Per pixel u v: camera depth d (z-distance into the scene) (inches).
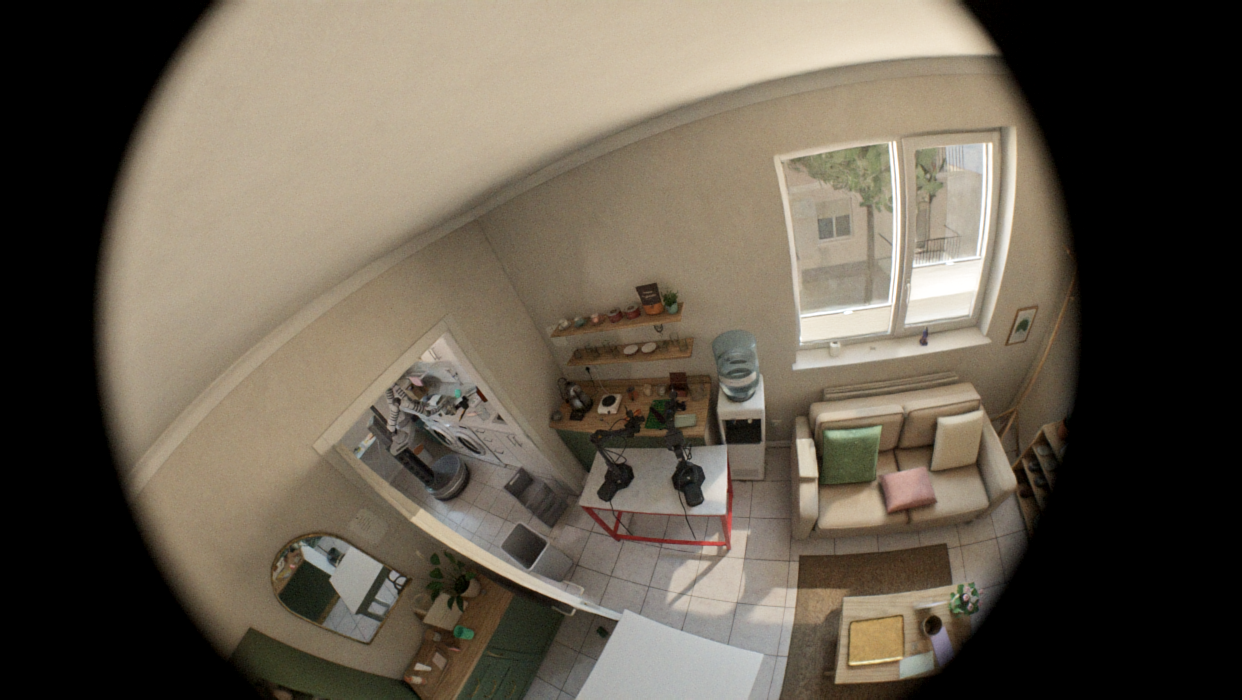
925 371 50.44
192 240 4.36
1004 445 33.92
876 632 23.45
